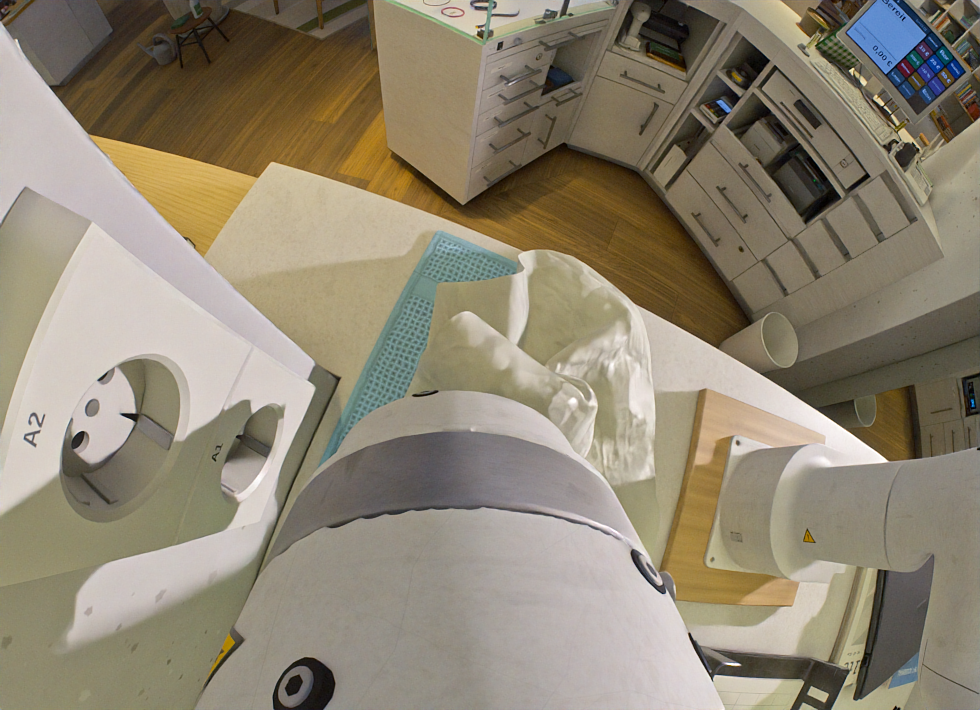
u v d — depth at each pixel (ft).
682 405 1.173
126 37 5.442
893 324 2.485
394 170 4.879
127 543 0.230
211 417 0.325
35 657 0.180
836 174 2.637
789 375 4.227
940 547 0.368
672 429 1.152
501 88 3.057
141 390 0.278
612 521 0.186
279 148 4.820
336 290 1.138
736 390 1.208
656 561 1.056
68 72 4.769
